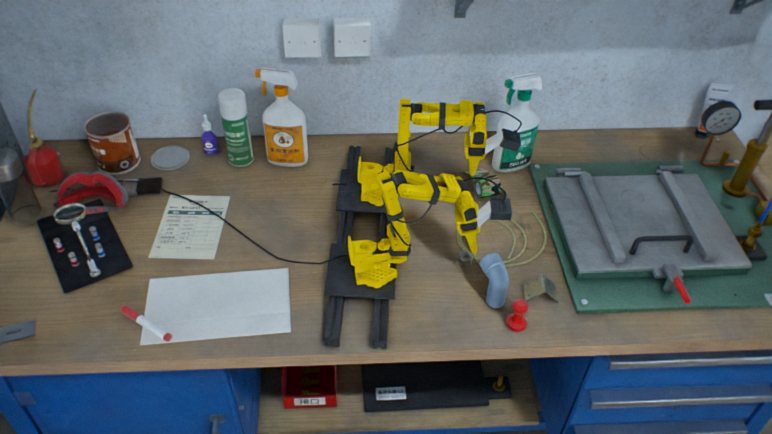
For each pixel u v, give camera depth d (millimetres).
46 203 1650
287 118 1655
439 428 1918
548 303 1444
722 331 1395
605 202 1612
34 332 1372
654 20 1674
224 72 1716
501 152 1704
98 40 1639
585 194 1628
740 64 1775
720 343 1384
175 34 1638
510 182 1725
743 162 1629
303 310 1423
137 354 1340
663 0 1638
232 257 1529
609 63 1753
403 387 1975
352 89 1769
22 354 1337
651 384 1565
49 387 1456
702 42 1724
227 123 1666
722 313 1429
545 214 1626
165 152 1792
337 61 1710
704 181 1717
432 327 1395
